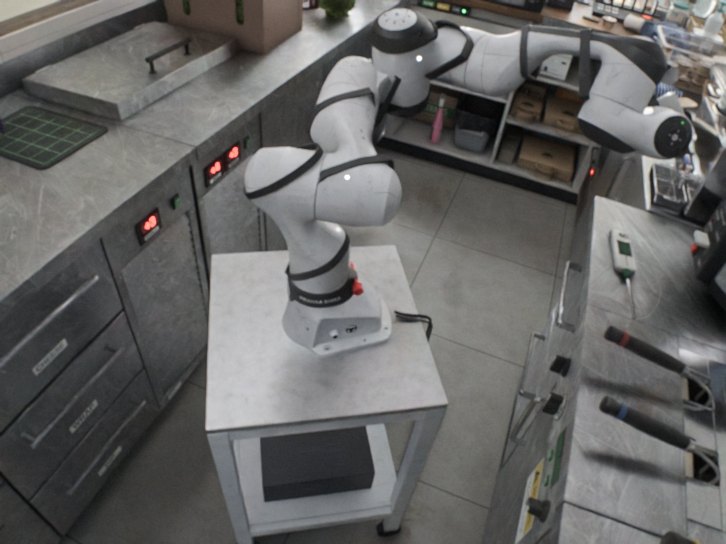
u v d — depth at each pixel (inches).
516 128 117.58
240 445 54.68
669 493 26.59
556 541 24.66
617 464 27.73
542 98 108.36
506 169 109.67
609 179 74.30
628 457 28.09
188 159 47.45
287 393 36.45
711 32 85.69
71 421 44.43
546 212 107.16
